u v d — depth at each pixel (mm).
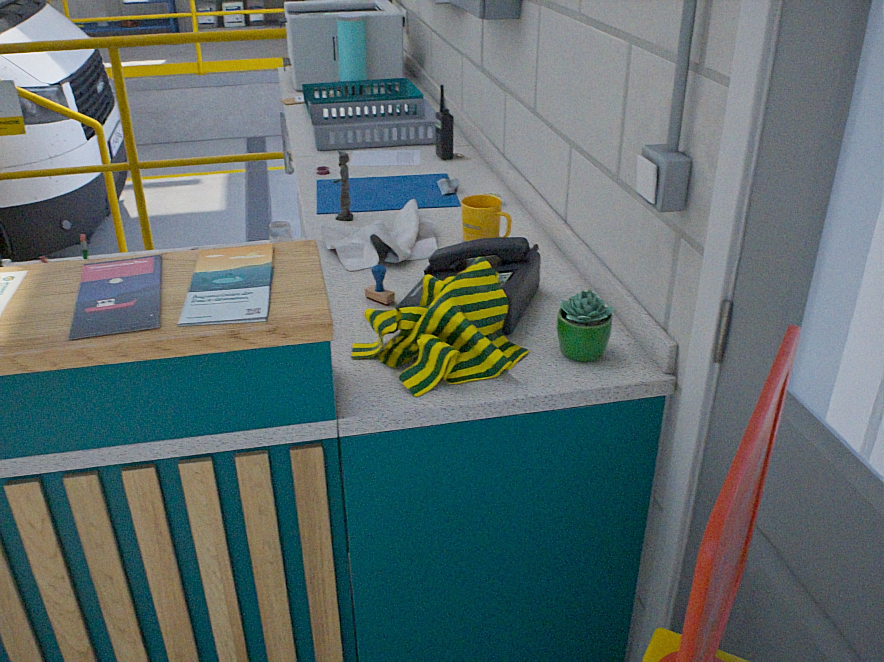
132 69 7326
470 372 1223
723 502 410
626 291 1350
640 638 1463
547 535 1311
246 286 1024
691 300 1151
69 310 979
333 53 2774
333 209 1819
